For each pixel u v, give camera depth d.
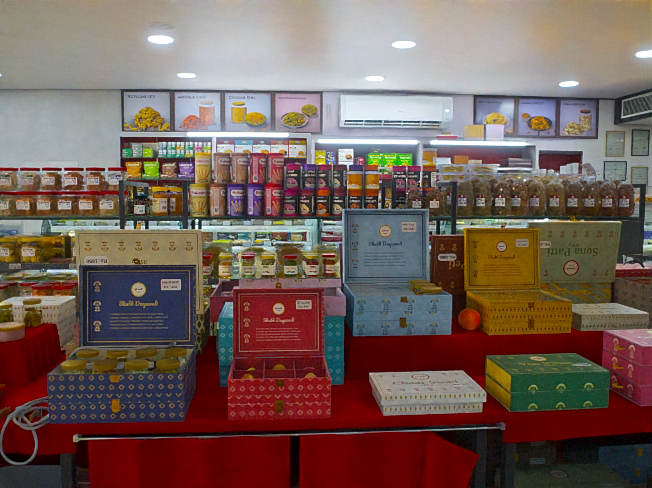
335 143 6.811
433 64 5.579
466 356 1.956
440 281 2.305
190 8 3.916
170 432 1.536
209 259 3.386
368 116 6.873
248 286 2.018
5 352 1.818
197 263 2.127
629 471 2.306
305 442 1.553
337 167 3.369
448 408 1.615
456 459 1.561
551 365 1.700
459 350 1.955
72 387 1.521
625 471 2.306
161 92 6.890
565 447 2.563
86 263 2.102
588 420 1.627
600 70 5.733
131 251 2.104
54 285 3.229
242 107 6.979
